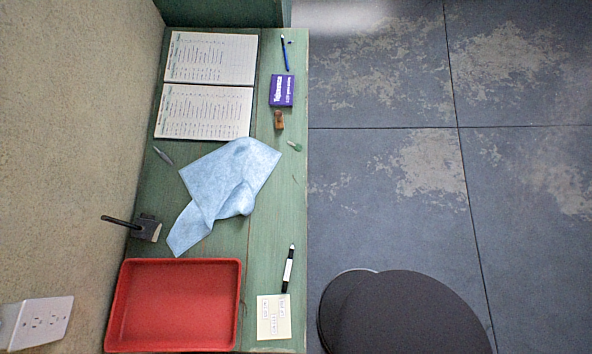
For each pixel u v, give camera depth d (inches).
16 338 22.39
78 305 30.07
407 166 68.52
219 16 44.95
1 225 22.80
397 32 79.11
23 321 22.81
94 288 32.05
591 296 60.07
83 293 30.61
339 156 69.77
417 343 30.67
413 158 69.03
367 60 77.06
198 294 34.31
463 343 30.95
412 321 31.37
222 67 42.51
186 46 43.67
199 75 42.24
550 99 72.06
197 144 39.82
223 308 33.80
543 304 59.82
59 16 27.81
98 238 32.32
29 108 24.79
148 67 41.82
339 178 68.21
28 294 25.01
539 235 63.43
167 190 38.09
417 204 65.93
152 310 34.03
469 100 72.77
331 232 64.71
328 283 60.77
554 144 68.91
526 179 66.84
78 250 29.74
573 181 66.43
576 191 65.80
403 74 75.50
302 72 42.56
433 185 67.05
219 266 35.10
